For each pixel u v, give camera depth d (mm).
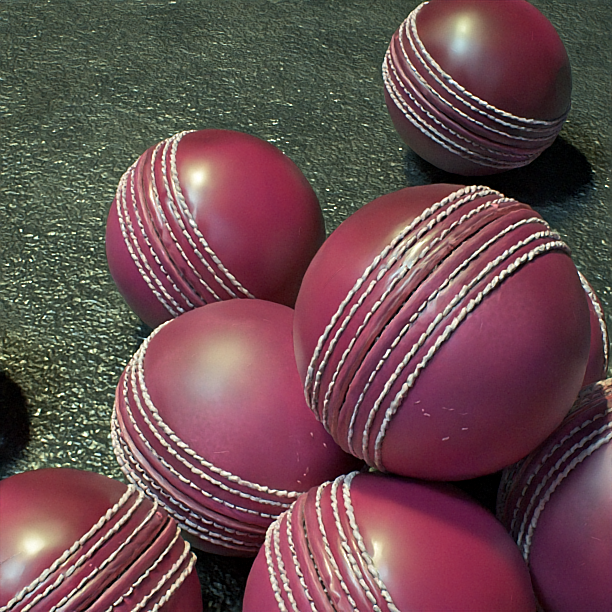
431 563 277
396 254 277
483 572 281
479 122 449
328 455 325
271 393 319
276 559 291
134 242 385
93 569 280
